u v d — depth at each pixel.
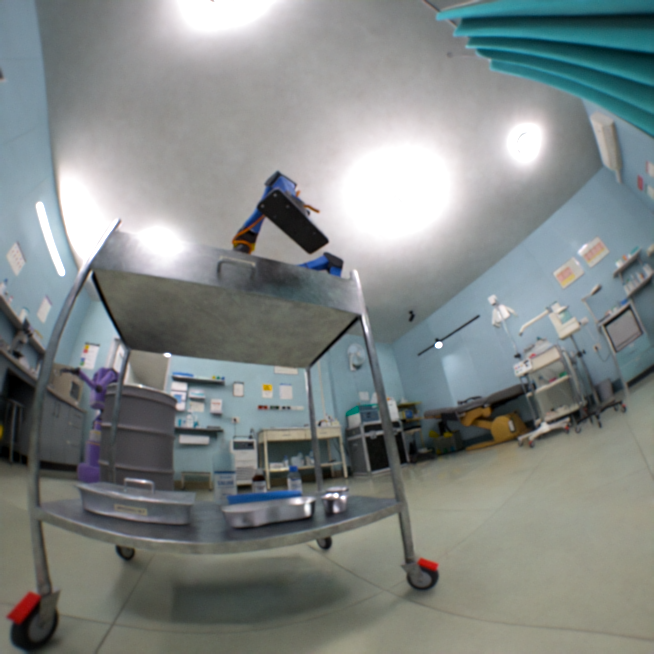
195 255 0.467
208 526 0.313
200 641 0.113
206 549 0.226
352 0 0.465
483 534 0.475
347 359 4.500
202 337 0.630
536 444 1.461
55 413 1.190
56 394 1.228
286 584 0.397
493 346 3.311
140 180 1.484
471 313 3.754
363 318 0.649
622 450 0.386
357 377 4.399
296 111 1.371
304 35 0.759
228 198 1.978
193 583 0.321
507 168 1.851
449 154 1.790
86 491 0.204
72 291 0.275
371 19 0.634
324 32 0.749
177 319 0.535
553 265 2.454
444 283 3.720
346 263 3.080
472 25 0.326
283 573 0.462
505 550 0.334
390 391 4.830
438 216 2.505
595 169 1.438
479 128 1.487
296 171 1.877
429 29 0.655
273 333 0.671
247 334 0.654
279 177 0.674
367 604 0.287
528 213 2.407
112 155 1.114
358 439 3.211
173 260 0.431
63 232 1.421
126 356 0.622
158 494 0.344
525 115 1.209
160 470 1.154
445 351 4.177
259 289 0.512
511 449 1.748
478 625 0.128
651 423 0.330
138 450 1.078
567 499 0.395
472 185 2.106
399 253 3.020
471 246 2.986
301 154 1.734
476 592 0.225
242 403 3.268
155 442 1.210
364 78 1.152
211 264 0.478
